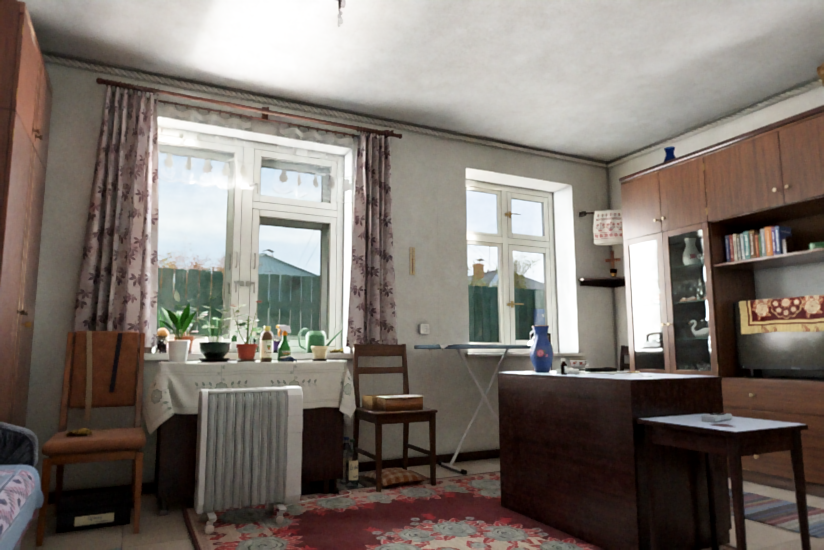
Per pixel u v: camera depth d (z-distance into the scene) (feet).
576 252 16.032
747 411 11.256
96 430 9.008
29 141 8.567
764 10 9.376
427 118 13.677
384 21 9.654
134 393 9.696
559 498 8.271
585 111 13.306
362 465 12.447
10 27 7.668
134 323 10.476
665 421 6.817
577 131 14.515
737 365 11.998
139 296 10.640
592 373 8.898
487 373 14.235
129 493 9.013
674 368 12.829
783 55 10.808
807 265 11.748
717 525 7.363
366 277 12.681
